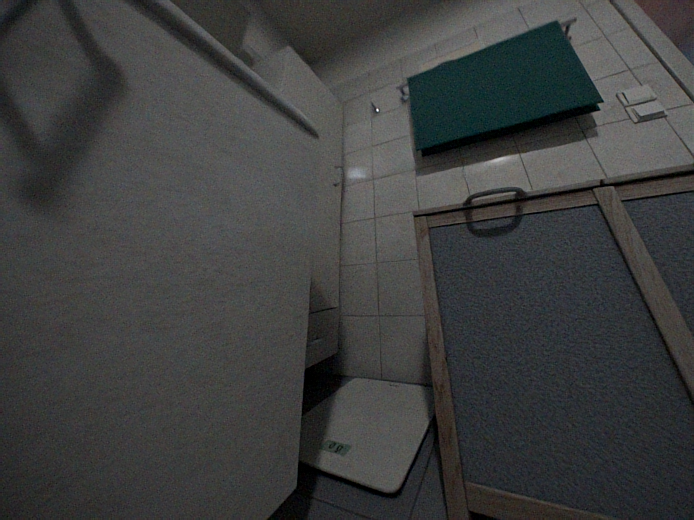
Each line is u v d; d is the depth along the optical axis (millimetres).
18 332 130
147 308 179
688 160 578
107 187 174
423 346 668
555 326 298
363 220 908
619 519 228
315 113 929
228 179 263
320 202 830
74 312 148
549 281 317
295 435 269
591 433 255
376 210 900
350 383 634
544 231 340
